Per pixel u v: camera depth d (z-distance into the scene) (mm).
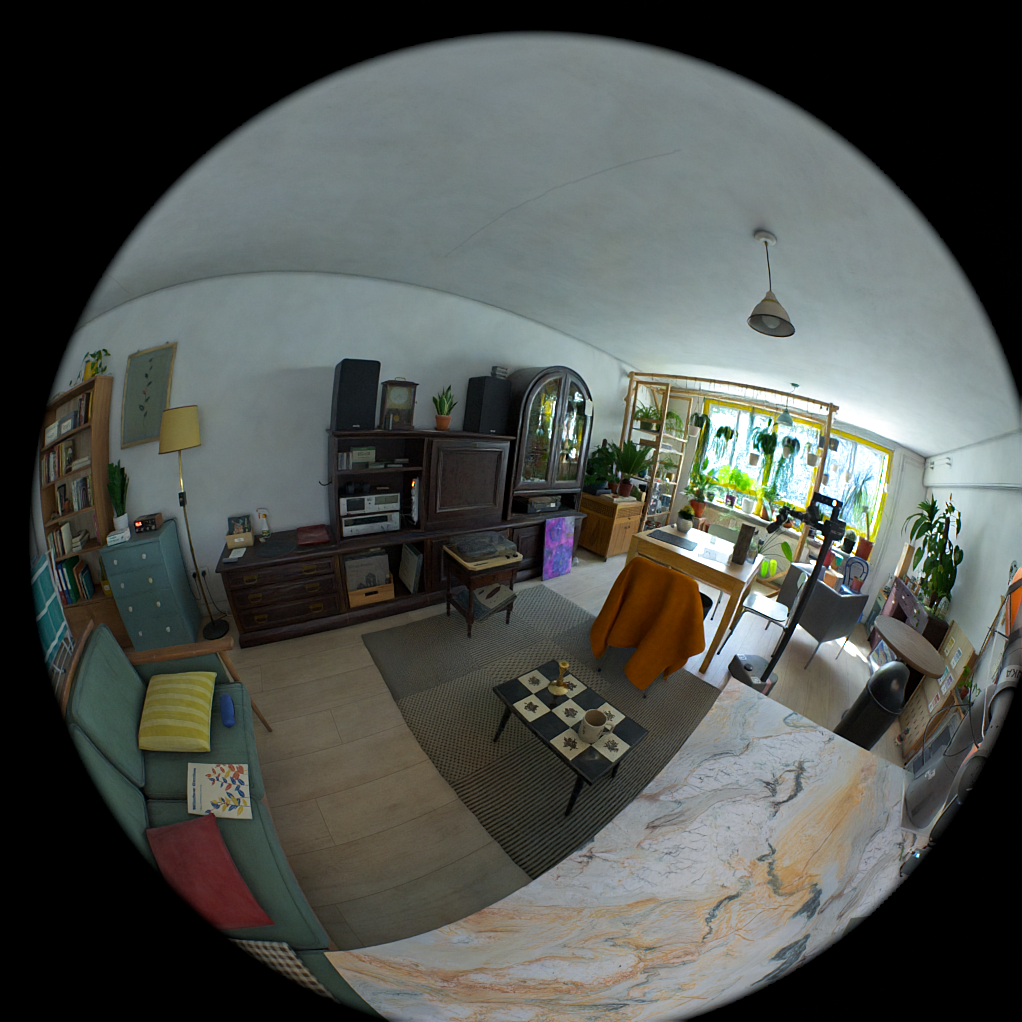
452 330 2178
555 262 1428
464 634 2098
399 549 2557
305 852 516
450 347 2232
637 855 356
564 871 331
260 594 1434
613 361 3545
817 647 1816
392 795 930
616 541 3698
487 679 1729
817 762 469
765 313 728
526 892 285
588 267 1432
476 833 851
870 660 1796
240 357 1199
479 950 157
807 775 441
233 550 1412
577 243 1174
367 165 443
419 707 1435
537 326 2673
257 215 440
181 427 882
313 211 628
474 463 2302
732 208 550
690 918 191
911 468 1863
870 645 2113
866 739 713
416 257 1363
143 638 807
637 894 271
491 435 2283
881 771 314
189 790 273
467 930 195
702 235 817
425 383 2225
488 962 133
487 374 2551
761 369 2309
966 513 739
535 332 2688
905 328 467
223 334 1026
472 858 738
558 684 1224
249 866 203
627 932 191
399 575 2460
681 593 1500
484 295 2056
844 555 2852
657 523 4564
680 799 473
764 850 288
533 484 2797
